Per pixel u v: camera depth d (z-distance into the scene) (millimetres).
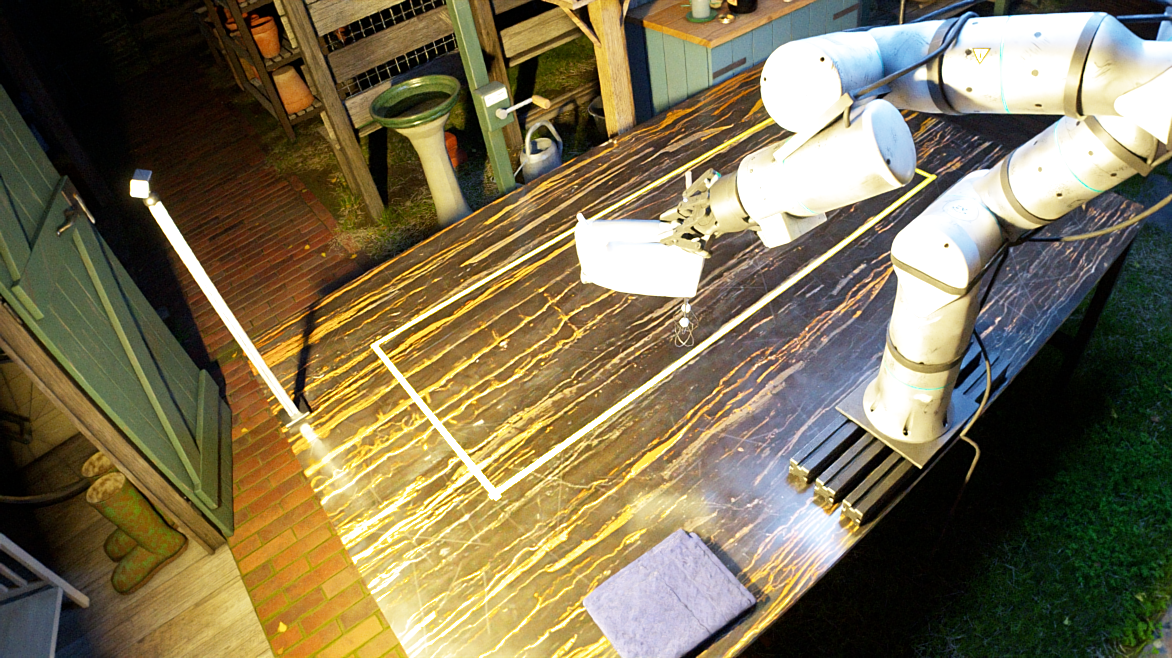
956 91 698
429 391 1451
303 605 1899
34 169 1613
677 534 1126
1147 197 2535
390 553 1189
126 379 1776
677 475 1215
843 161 719
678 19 2422
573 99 3762
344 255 3104
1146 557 1558
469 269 1724
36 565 1801
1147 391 1905
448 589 1124
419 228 3155
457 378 1466
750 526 1122
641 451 1263
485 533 1191
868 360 1325
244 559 2035
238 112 4598
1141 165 669
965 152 1763
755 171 812
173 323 2911
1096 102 608
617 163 1966
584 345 1476
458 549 1176
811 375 1323
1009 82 652
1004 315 1346
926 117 1911
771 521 1122
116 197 4024
